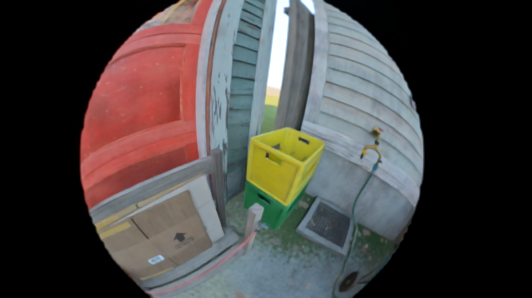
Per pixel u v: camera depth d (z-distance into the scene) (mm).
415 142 262
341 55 520
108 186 326
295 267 528
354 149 705
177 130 569
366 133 624
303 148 863
